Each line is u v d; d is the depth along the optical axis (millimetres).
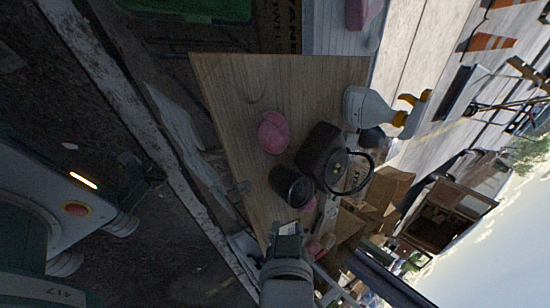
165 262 1102
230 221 1246
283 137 318
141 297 1142
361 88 399
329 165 410
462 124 3939
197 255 1236
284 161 431
